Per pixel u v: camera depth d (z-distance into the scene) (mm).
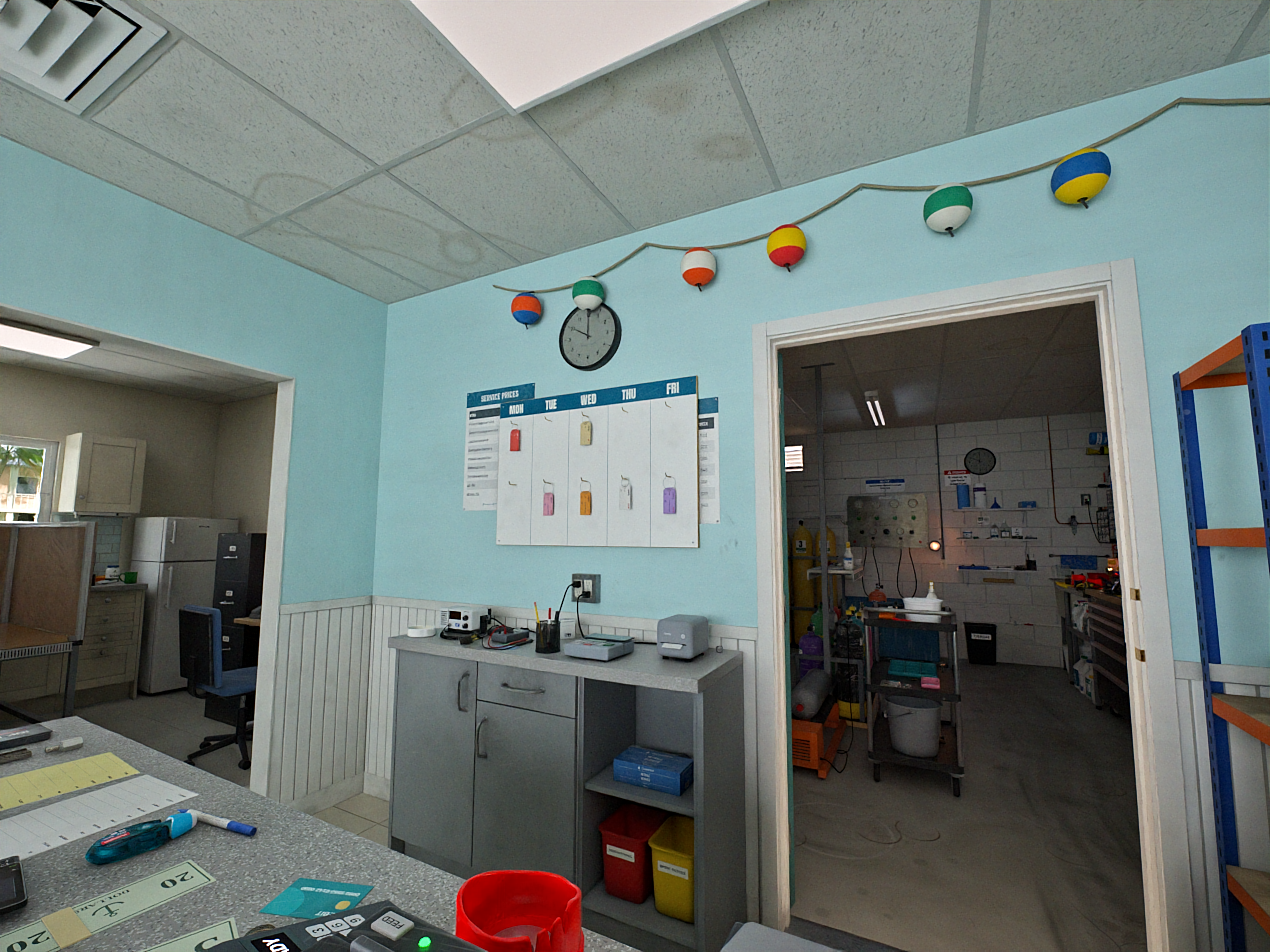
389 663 2767
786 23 1359
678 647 1733
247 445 5086
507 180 1976
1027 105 1608
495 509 2525
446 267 2622
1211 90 1462
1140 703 1441
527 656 1818
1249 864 1293
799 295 1951
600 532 2226
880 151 1813
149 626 4401
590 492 2268
